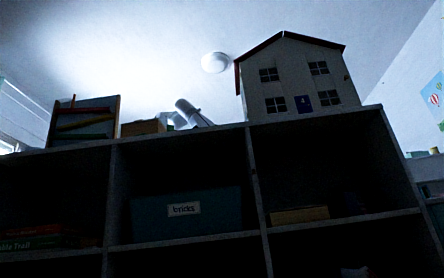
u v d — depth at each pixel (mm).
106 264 774
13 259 800
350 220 779
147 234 839
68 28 2695
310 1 2739
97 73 3353
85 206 1212
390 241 963
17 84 3296
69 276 1081
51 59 3045
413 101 3479
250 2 2675
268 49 1212
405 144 3762
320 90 1079
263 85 1112
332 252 1049
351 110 937
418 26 3199
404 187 842
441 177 2244
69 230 946
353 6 2852
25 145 3351
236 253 1076
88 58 3104
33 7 2433
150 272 1067
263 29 3015
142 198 883
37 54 2950
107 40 2899
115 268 822
